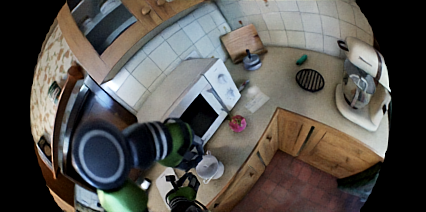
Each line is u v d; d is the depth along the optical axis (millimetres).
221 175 422
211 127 542
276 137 755
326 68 394
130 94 583
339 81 307
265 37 753
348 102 211
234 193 598
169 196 237
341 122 240
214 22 777
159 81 685
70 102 286
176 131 170
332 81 341
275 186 875
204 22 725
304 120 382
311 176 695
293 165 900
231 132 534
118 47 262
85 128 54
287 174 882
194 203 196
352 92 156
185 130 174
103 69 251
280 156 1048
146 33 310
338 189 341
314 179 650
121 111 561
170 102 430
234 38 788
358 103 135
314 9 250
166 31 590
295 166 879
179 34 653
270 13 527
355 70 154
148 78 631
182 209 177
